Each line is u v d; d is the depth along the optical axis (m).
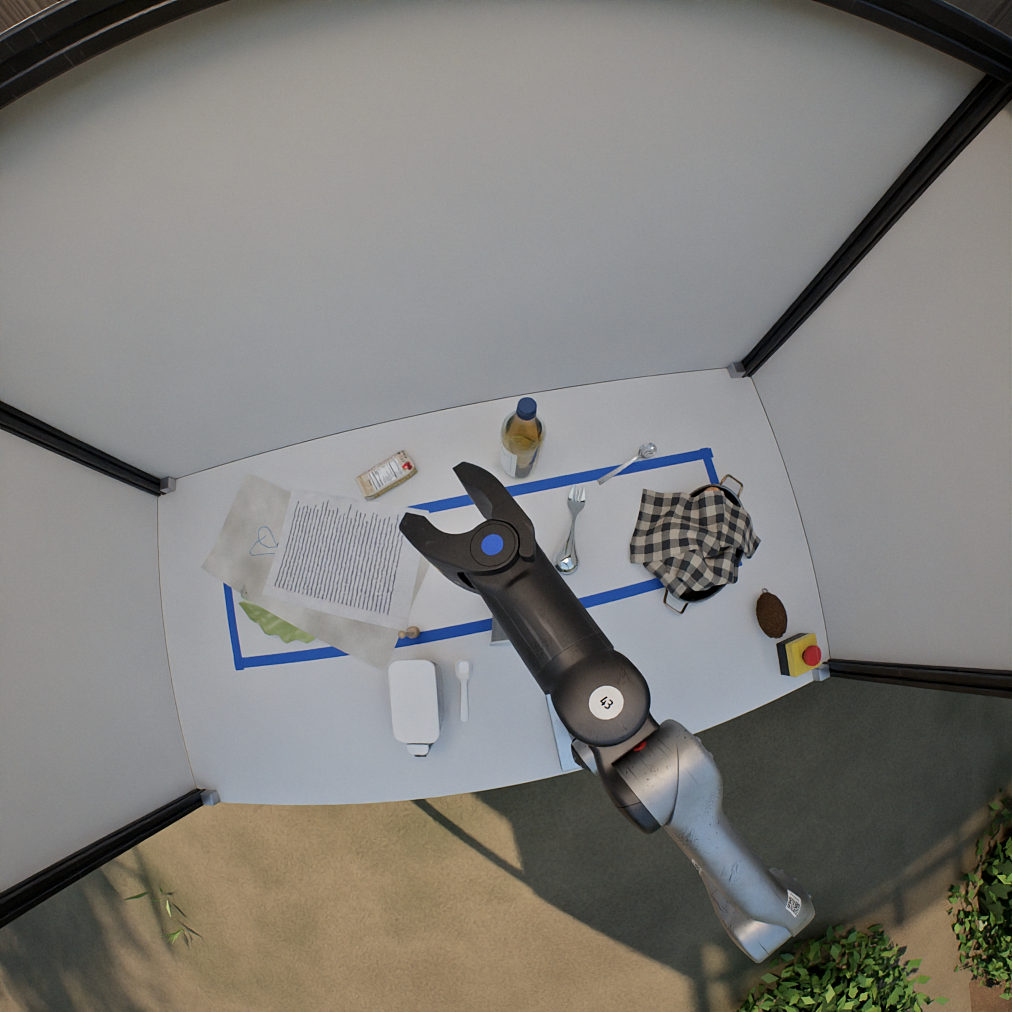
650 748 0.258
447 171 0.327
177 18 0.117
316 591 0.735
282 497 0.780
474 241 0.428
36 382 0.363
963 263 0.292
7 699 0.312
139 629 0.635
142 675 0.605
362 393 0.695
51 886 0.254
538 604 0.321
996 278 0.259
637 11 0.181
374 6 0.161
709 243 0.468
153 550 0.735
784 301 0.613
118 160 0.194
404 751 0.675
